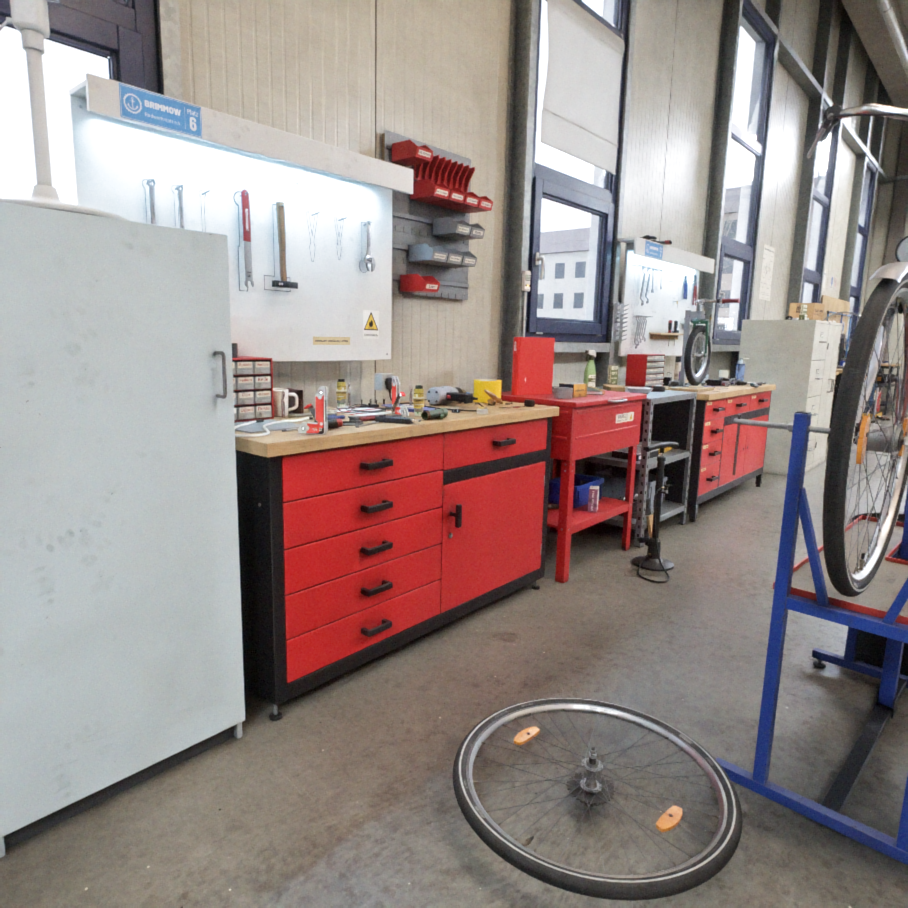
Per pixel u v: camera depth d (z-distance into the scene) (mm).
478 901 1342
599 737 1906
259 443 1777
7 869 1393
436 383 3351
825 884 1406
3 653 1356
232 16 2286
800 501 1499
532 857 1334
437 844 1490
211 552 1692
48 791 1460
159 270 1497
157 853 1445
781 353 5659
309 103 2566
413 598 2327
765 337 5728
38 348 1332
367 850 1468
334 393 2851
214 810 1579
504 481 2664
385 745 1844
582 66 3724
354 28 2681
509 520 2730
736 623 2702
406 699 2080
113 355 1444
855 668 2267
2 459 1309
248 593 1948
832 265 9719
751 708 2076
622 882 1278
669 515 3944
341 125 2695
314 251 2479
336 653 2076
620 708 1885
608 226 4223
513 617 2708
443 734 1902
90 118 1845
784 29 6712
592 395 3293
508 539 2743
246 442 1820
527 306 3679
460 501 2460
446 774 1729
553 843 1501
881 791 1704
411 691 2127
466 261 3105
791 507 1510
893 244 11542
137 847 1461
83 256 1373
